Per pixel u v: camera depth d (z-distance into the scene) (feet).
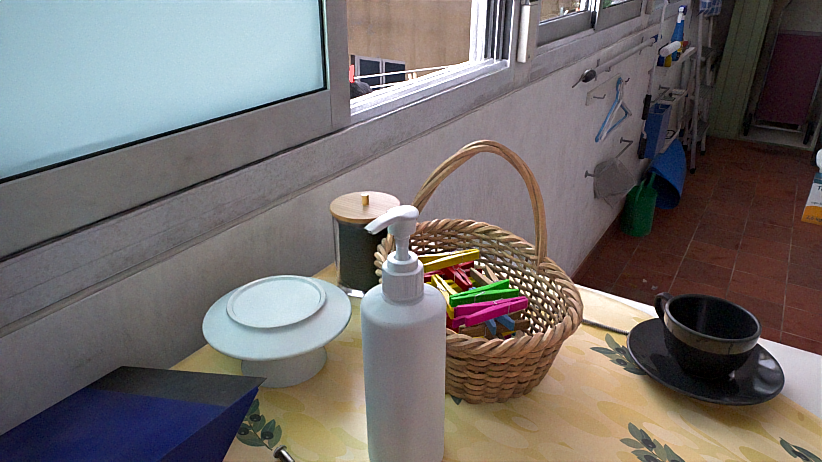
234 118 2.332
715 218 9.836
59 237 1.873
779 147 13.321
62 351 1.882
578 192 6.948
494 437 1.760
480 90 4.110
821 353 6.608
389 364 1.431
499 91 4.398
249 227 2.461
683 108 13.002
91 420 1.682
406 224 1.348
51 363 1.860
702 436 1.771
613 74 7.030
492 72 4.309
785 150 13.130
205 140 2.237
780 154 12.876
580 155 6.633
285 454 1.655
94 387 1.944
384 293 1.434
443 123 3.740
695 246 8.918
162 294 2.163
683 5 9.230
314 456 1.688
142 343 2.139
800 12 13.367
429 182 1.790
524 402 1.895
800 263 8.473
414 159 3.493
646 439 1.759
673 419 1.834
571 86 5.747
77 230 1.919
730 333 2.027
